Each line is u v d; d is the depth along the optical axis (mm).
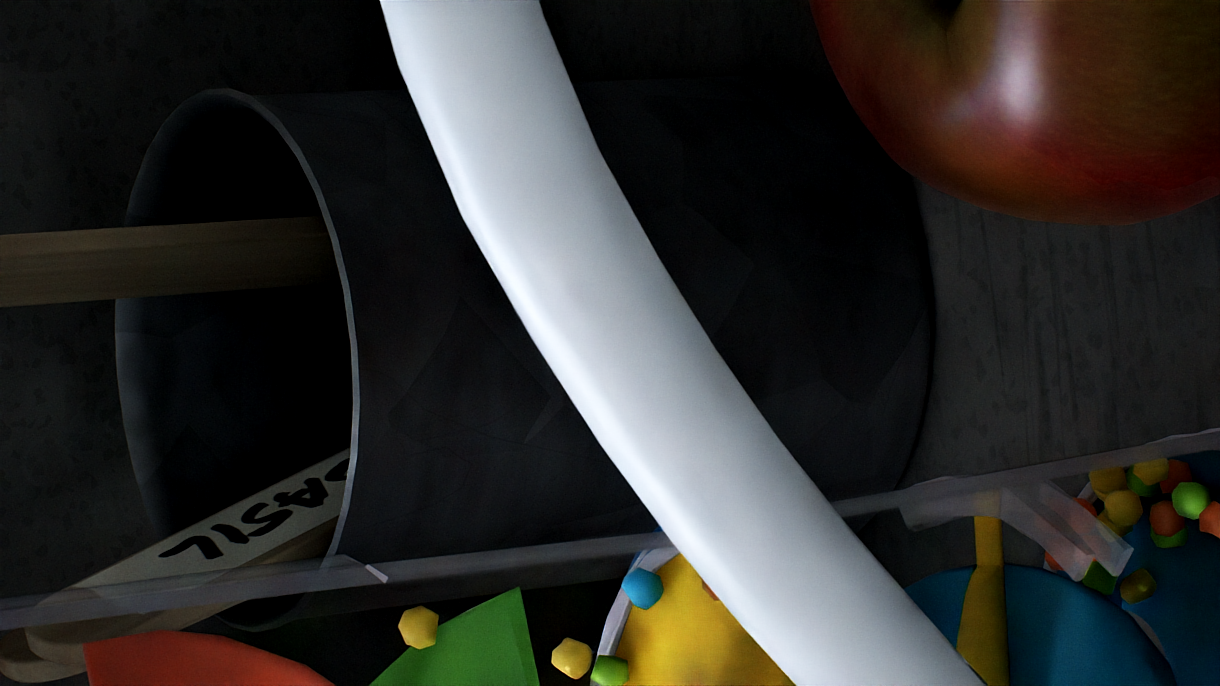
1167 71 373
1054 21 371
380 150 443
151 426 484
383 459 433
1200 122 379
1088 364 451
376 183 439
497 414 440
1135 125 377
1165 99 375
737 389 133
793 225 466
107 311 536
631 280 129
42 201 532
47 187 532
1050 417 458
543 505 451
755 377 460
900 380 473
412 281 434
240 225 459
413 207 439
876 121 395
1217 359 431
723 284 458
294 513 456
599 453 451
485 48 126
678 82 484
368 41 562
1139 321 443
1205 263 432
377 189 438
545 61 127
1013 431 465
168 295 485
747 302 459
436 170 444
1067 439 456
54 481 530
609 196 129
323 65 558
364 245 433
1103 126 377
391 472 435
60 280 454
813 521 135
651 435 131
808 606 136
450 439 438
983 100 380
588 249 128
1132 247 443
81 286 458
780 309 462
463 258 439
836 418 469
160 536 477
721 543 134
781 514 134
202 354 489
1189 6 371
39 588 528
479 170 127
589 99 470
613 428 131
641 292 129
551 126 127
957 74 382
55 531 530
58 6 535
